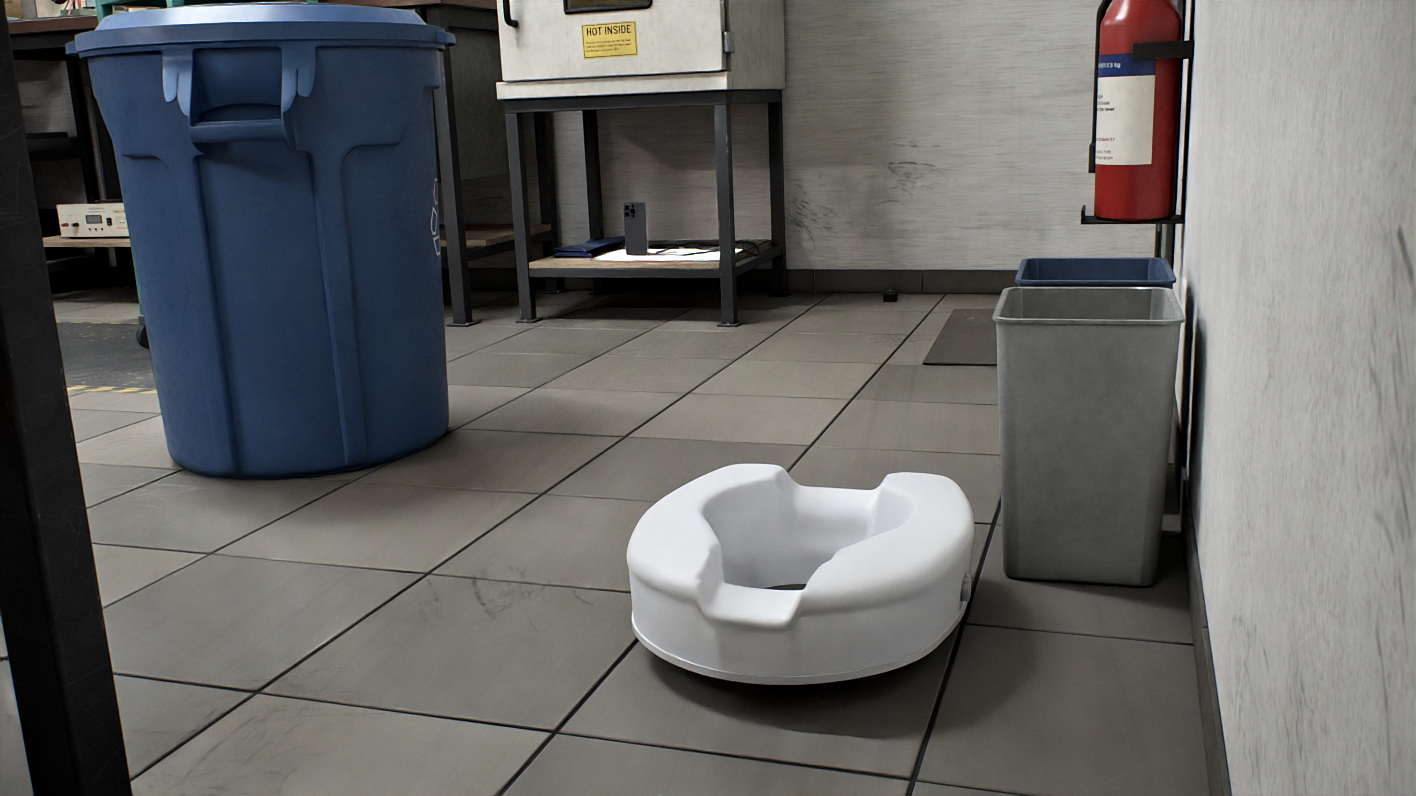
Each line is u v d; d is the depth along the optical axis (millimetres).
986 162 3528
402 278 2064
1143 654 1288
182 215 1906
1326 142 585
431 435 2180
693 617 1206
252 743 1178
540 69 3227
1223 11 1300
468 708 1230
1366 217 480
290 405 1995
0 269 506
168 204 1928
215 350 1957
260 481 2032
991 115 3495
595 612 1451
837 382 2569
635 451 2120
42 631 539
